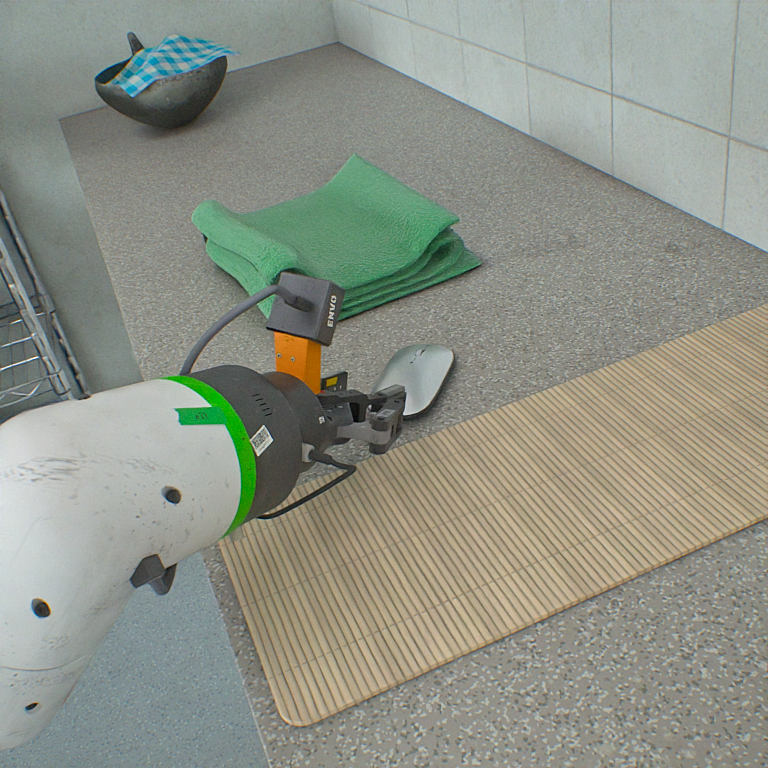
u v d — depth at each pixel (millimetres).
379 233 953
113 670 1739
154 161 1433
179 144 1485
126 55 1751
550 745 480
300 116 1497
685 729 474
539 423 701
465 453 687
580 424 692
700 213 945
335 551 623
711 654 509
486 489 649
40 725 500
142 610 1859
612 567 568
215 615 1812
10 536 395
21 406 2038
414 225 915
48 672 454
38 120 1751
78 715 1664
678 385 711
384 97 1503
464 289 910
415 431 728
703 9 834
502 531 611
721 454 637
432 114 1386
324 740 506
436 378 760
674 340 763
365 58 1736
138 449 430
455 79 1405
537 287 887
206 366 872
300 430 562
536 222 1009
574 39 1053
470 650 537
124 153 1497
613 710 490
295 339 591
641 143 1000
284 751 505
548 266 919
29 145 1767
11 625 422
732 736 466
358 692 523
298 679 539
